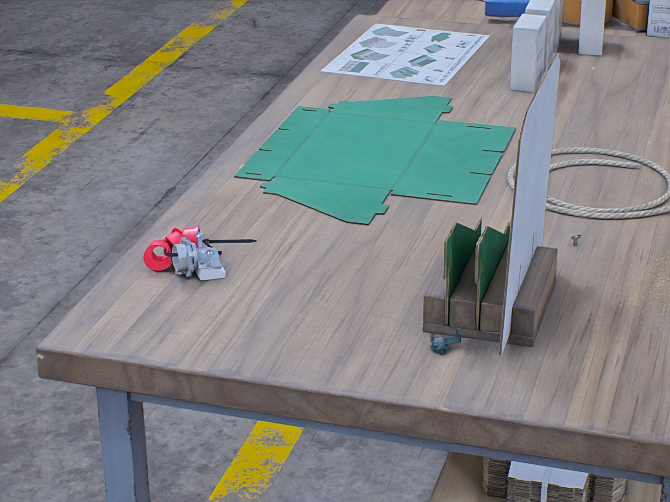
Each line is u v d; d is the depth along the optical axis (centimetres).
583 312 168.8
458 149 212.9
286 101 232.3
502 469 238.9
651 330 164.9
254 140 217.4
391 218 192.4
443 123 222.3
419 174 204.7
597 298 171.9
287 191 199.8
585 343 162.4
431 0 295.7
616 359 159.2
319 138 217.2
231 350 161.6
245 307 170.5
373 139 216.6
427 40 259.4
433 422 151.6
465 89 236.6
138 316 168.8
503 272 167.8
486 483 244.3
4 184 414.0
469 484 244.6
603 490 234.9
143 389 160.8
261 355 160.6
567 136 217.9
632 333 164.3
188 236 181.5
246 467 287.6
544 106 160.6
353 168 206.8
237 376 156.7
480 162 208.4
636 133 218.8
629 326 165.8
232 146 215.4
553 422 148.1
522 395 152.7
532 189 161.7
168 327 166.4
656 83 238.5
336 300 171.9
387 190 199.8
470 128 220.3
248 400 157.3
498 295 162.7
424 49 254.9
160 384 159.8
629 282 175.5
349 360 159.4
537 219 170.5
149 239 187.2
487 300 161.7
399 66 246.9
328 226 190.3
